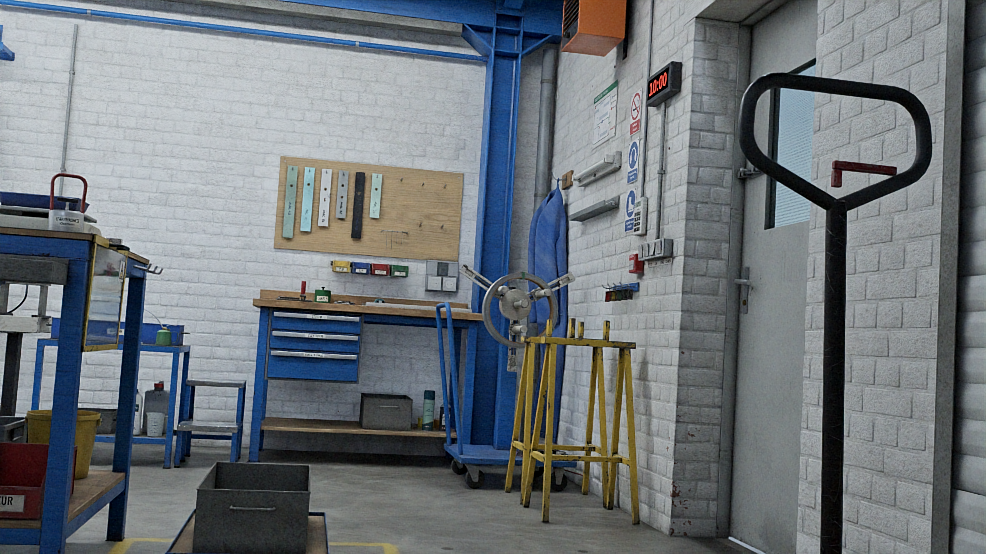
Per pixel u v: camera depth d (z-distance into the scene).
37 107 5.671
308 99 5.979
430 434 5.364
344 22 5.923
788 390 3.478
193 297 5.784
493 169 6.066
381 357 5.982
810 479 2.804
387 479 4.895
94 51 5.750
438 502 4.298
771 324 3.643
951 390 2.108
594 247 5.156
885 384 2.476
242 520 2.527
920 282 2.364
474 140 6.170
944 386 2.132
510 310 5.100
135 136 5.766
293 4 5.783
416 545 3.377
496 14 6.020
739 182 3.952
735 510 3.827
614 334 4.702
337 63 6.023
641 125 4.539
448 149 6.132
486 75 6.161
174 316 5.756
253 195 5.883
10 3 5.593
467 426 5.396
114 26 5.777
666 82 4.090
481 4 6.005
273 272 5.881
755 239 3.827
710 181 3.944
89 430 2.992
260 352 5.200
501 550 3.381
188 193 5.809
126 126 5.759
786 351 3.513
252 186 5.883
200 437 5.301
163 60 5.821
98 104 5.735
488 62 6.121
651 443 4.096
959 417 2.112
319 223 5.909
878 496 2.470
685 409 3.870
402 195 6.043
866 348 2.571
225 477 3.026
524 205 6.208
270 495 2.544
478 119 6.179
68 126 5.677
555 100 6.268
